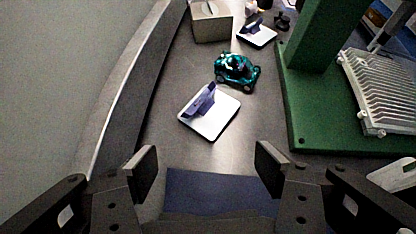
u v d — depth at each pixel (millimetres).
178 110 360
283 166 75
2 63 85
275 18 518
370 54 331
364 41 1847
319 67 340
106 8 203
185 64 425
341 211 59
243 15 541
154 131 339
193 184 277
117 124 226
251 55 434
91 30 186
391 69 303
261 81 390
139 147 323
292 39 331
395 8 1114
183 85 391
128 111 254
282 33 486
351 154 287
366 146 272
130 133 266
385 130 260
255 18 530
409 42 1981
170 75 409
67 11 140
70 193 51
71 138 179
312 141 284
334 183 58
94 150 184
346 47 462
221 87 384
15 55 95
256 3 520
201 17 398
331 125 297
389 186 183
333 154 296
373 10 1783
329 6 213
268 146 96
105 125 201
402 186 160
